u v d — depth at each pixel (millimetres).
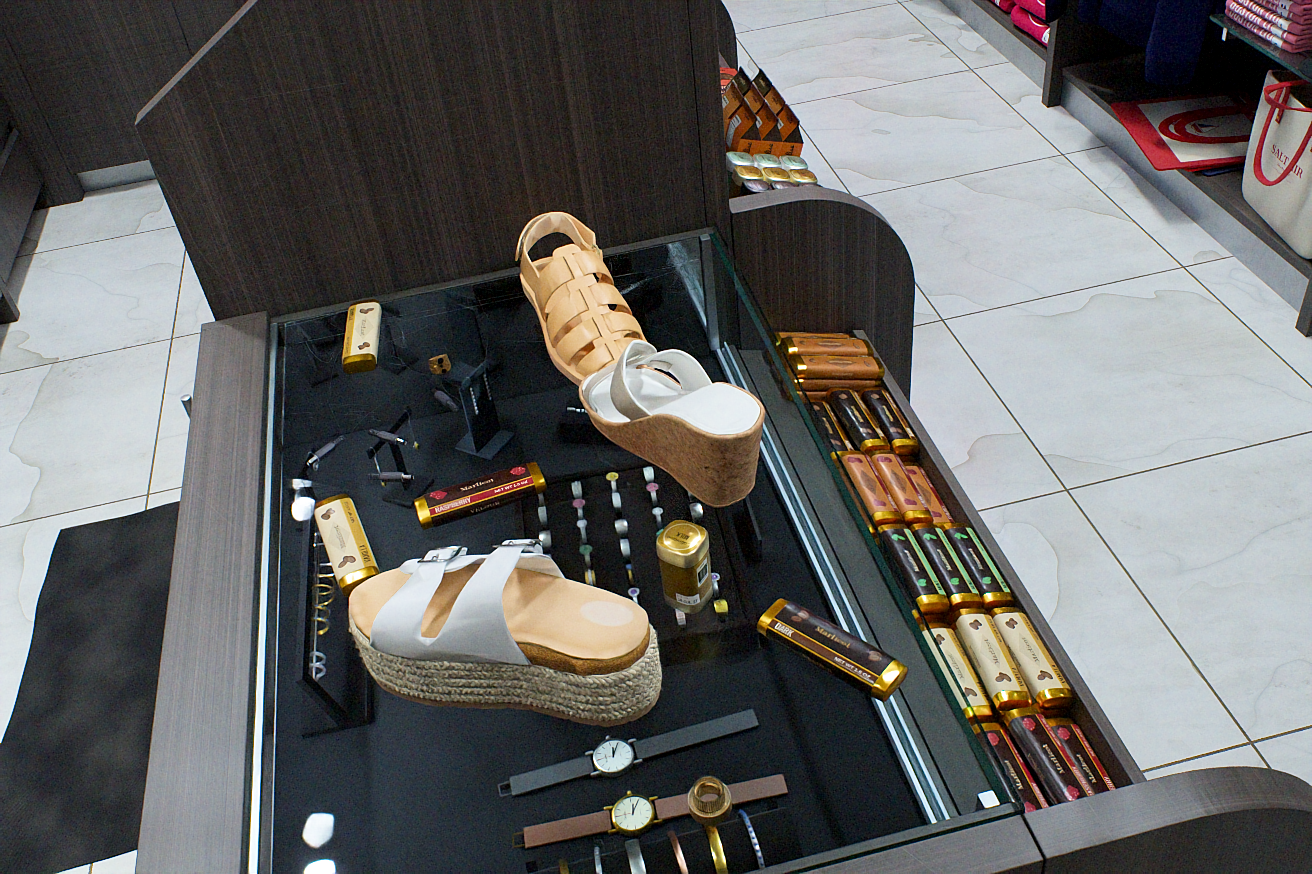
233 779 892
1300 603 2109
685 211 1423
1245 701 1970
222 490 1144
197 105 1220
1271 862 861
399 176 1316
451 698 913
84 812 2025
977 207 3205
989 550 1268
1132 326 2751
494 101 1287
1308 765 1871
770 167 1539
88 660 2285
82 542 2541
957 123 3572
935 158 3427
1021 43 3746
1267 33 2629
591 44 1272
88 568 2478
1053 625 2126
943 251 3062
